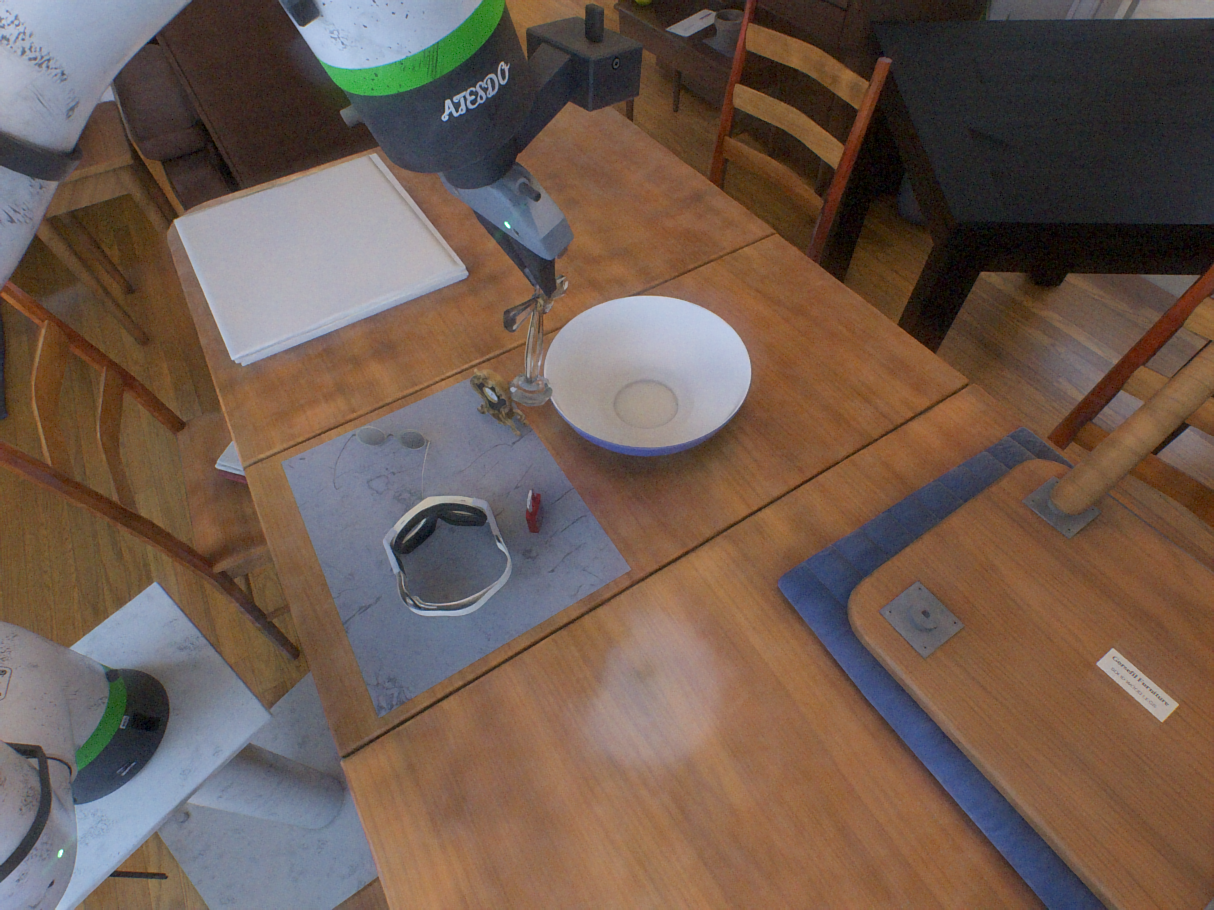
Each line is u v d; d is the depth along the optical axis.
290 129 1.776
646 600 0.767
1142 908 0.535
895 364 0.981
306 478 0.888
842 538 0.773
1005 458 0.831
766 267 1.126
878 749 0.663
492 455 0.902
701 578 0.781
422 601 0.776
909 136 1.394
